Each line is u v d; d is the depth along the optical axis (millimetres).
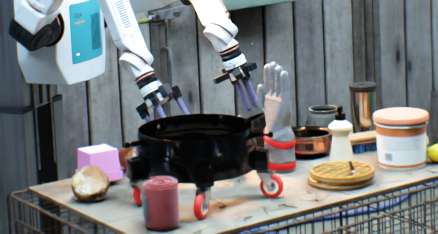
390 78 6184
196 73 5495
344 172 3454
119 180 3607
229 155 3264
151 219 3123
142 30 5240
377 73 6123
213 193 3437
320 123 3930
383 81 6158
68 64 4097
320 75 5915
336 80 5979
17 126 4203
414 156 3573
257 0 5438
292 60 5807
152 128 3485
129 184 3562
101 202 3400
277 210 3260
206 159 3241
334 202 3309
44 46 4076
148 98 3710
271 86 3622
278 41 5748
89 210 3333
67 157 5078
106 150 3543
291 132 3605
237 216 3225
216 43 3826
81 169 3436
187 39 5452
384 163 3598
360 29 6038
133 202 3387
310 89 5885
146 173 3308
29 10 3896
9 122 4214
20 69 4186
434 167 3596
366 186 3435
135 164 3303
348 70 6019
